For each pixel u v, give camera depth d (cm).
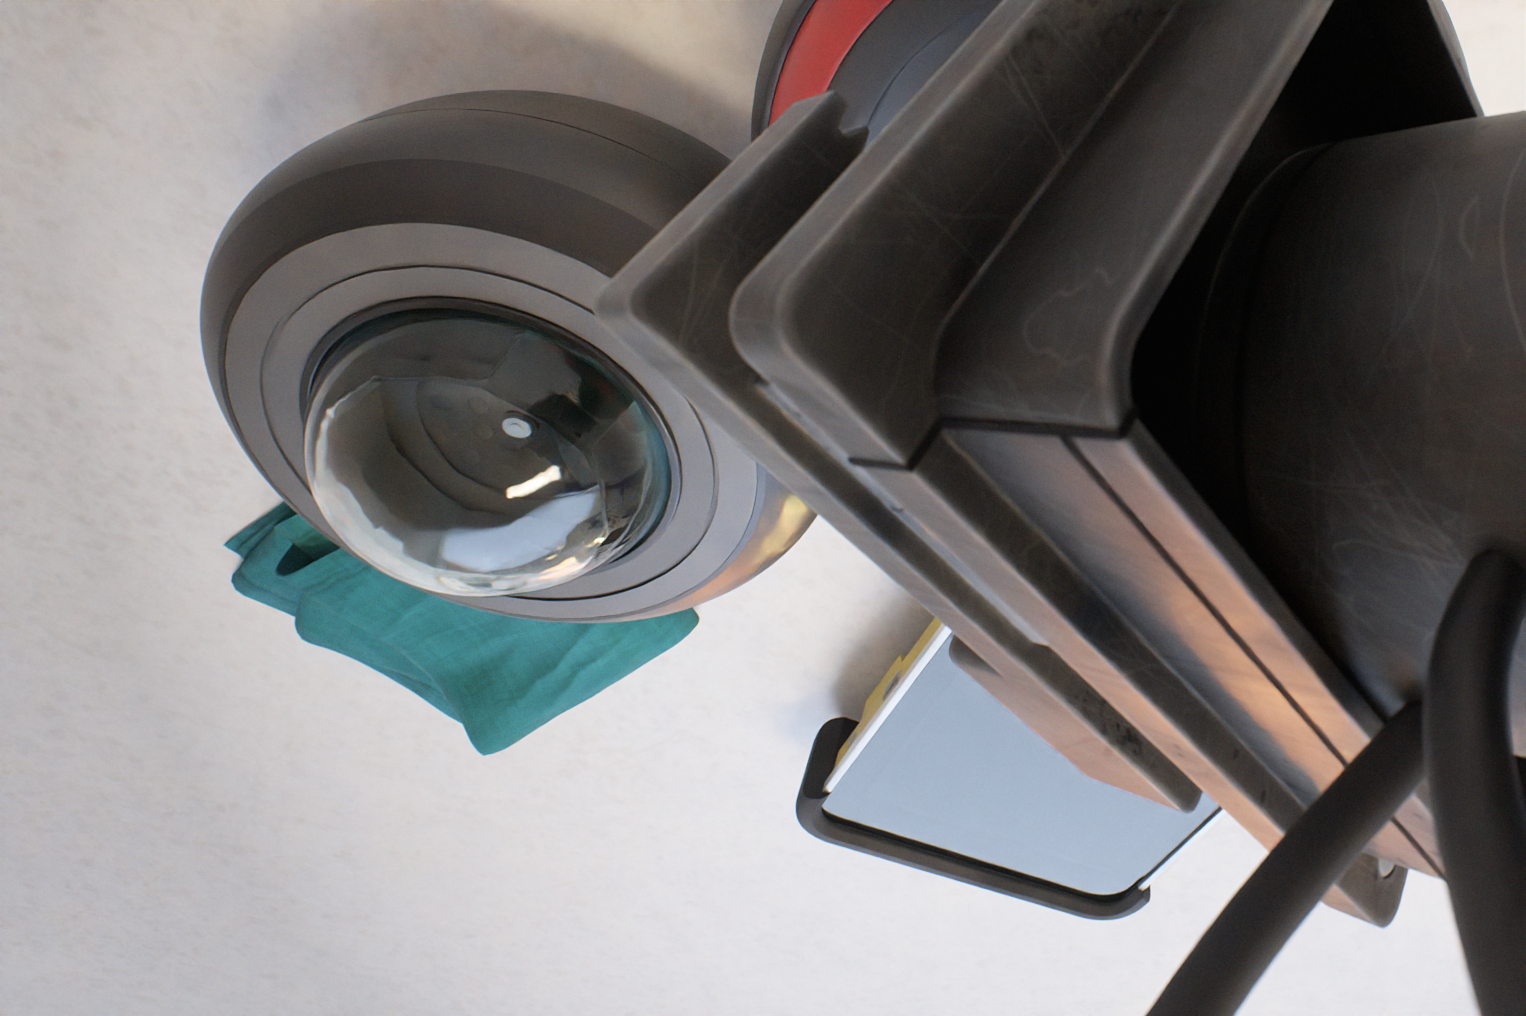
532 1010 48.9
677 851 42.6
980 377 6.9
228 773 39.6
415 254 20.4
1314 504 7.6
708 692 37.7
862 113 18.4
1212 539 6.8
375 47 25.4
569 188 20.7
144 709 37.7
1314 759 9.1
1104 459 6.5
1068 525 7.6
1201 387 8.4
